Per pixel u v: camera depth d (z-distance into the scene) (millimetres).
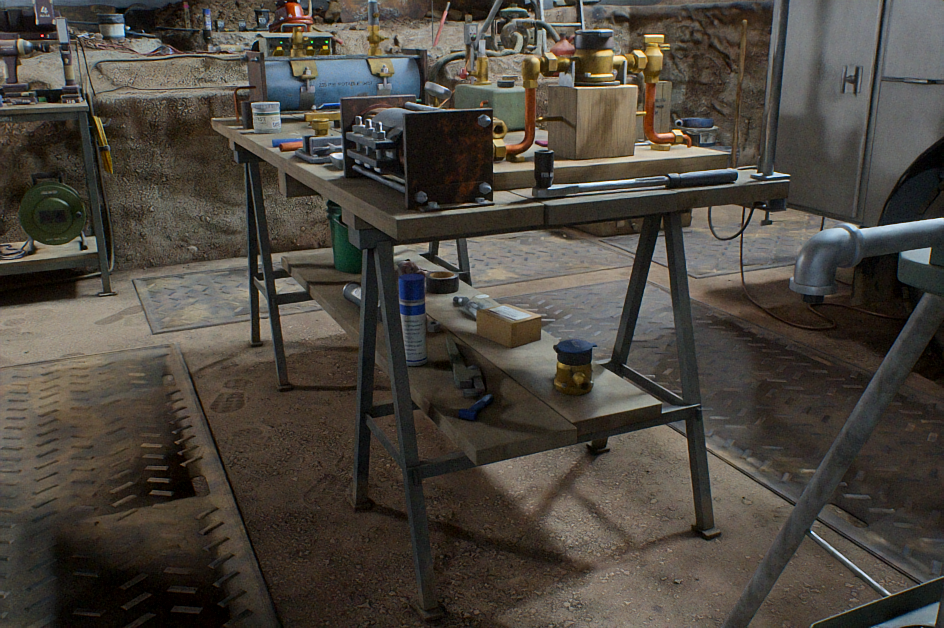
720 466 2440
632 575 1959
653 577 1951
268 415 2794
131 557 2038
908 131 2941
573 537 2108
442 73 5532
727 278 4248
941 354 2961
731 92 7220
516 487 2340
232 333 3552
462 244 3246
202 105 4504
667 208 1693
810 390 2929
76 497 2303
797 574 1956
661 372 3094
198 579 1954
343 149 1871
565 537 2108
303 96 3044
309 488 2347
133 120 4384
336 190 1794
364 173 1812
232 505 2251
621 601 1872
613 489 2324
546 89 5281
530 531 2135
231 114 4556
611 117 1846
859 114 3087
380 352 2338
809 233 5127
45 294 4105
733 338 3422
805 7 3242
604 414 1950
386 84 3134
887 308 3777
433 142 1537
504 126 2506
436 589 1920
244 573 1974
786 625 1791
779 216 5615
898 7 2886
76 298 4038
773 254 4667
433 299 2790
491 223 1554
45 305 3939
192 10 9258
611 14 8334
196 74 4888
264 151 2409
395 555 2044
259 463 2484
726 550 2048
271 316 2970
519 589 1916
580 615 1829
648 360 3206
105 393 2963
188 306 3889
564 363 2039
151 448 2570
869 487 2313
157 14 9375
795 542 1313
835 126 3190
